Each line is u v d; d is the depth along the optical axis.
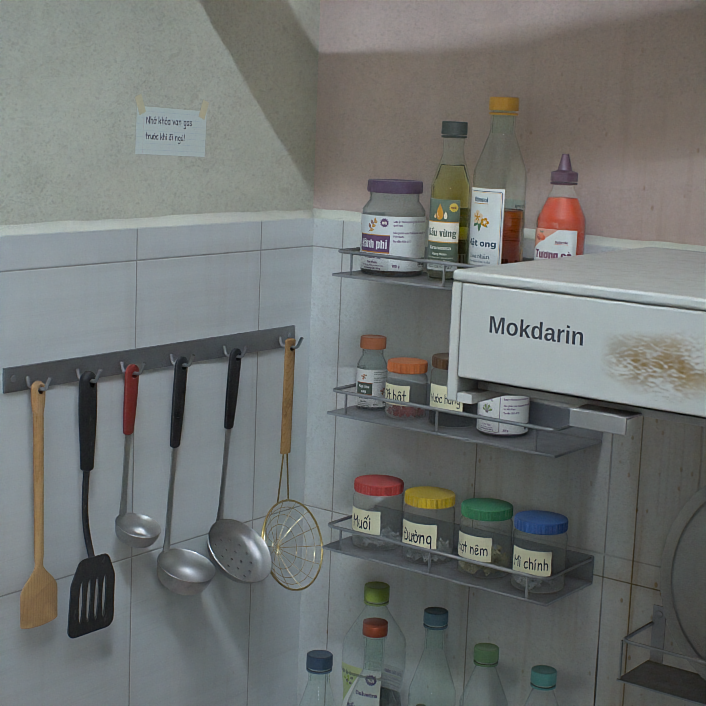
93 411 1.884
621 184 1.952
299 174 2.222
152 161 1.973
